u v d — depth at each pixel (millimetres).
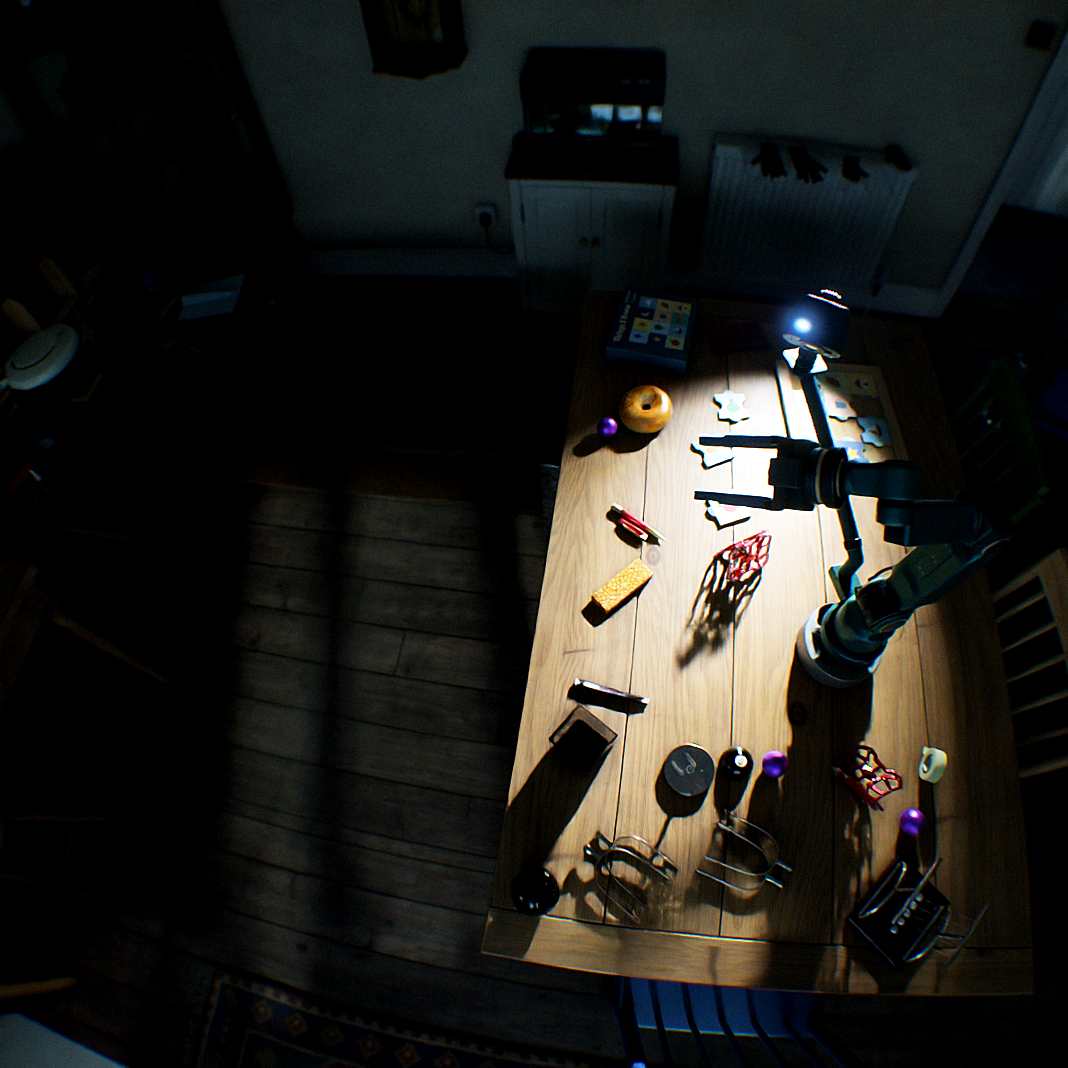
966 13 1456
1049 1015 1173
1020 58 1510
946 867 831
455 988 1406
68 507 1352
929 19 1508
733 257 2359
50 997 1399
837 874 852
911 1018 1240
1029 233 2793
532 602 1953
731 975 797
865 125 1867
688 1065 1260
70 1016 1373
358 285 2860
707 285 2617
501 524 2109
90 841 1643
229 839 1637
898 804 893
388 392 1864
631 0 1688
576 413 1364
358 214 2608
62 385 1591
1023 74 1548
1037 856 1389
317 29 1896
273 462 2128
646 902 867
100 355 1637
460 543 2084
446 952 1455
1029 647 1700
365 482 2045
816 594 1099
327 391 1892
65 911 1532
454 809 1649
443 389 1849
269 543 2150
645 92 1687
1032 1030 1164
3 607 1221
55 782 1744
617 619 1112
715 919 842
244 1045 1338
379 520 2159
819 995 978
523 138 2114
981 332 2415
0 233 1447
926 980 750
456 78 2016
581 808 951
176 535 1957
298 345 2020
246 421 1861
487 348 1924
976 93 1654
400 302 2760
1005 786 879
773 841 877
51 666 1768
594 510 1233
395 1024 1358
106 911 1533
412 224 2620
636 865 897
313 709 1828
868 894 819
